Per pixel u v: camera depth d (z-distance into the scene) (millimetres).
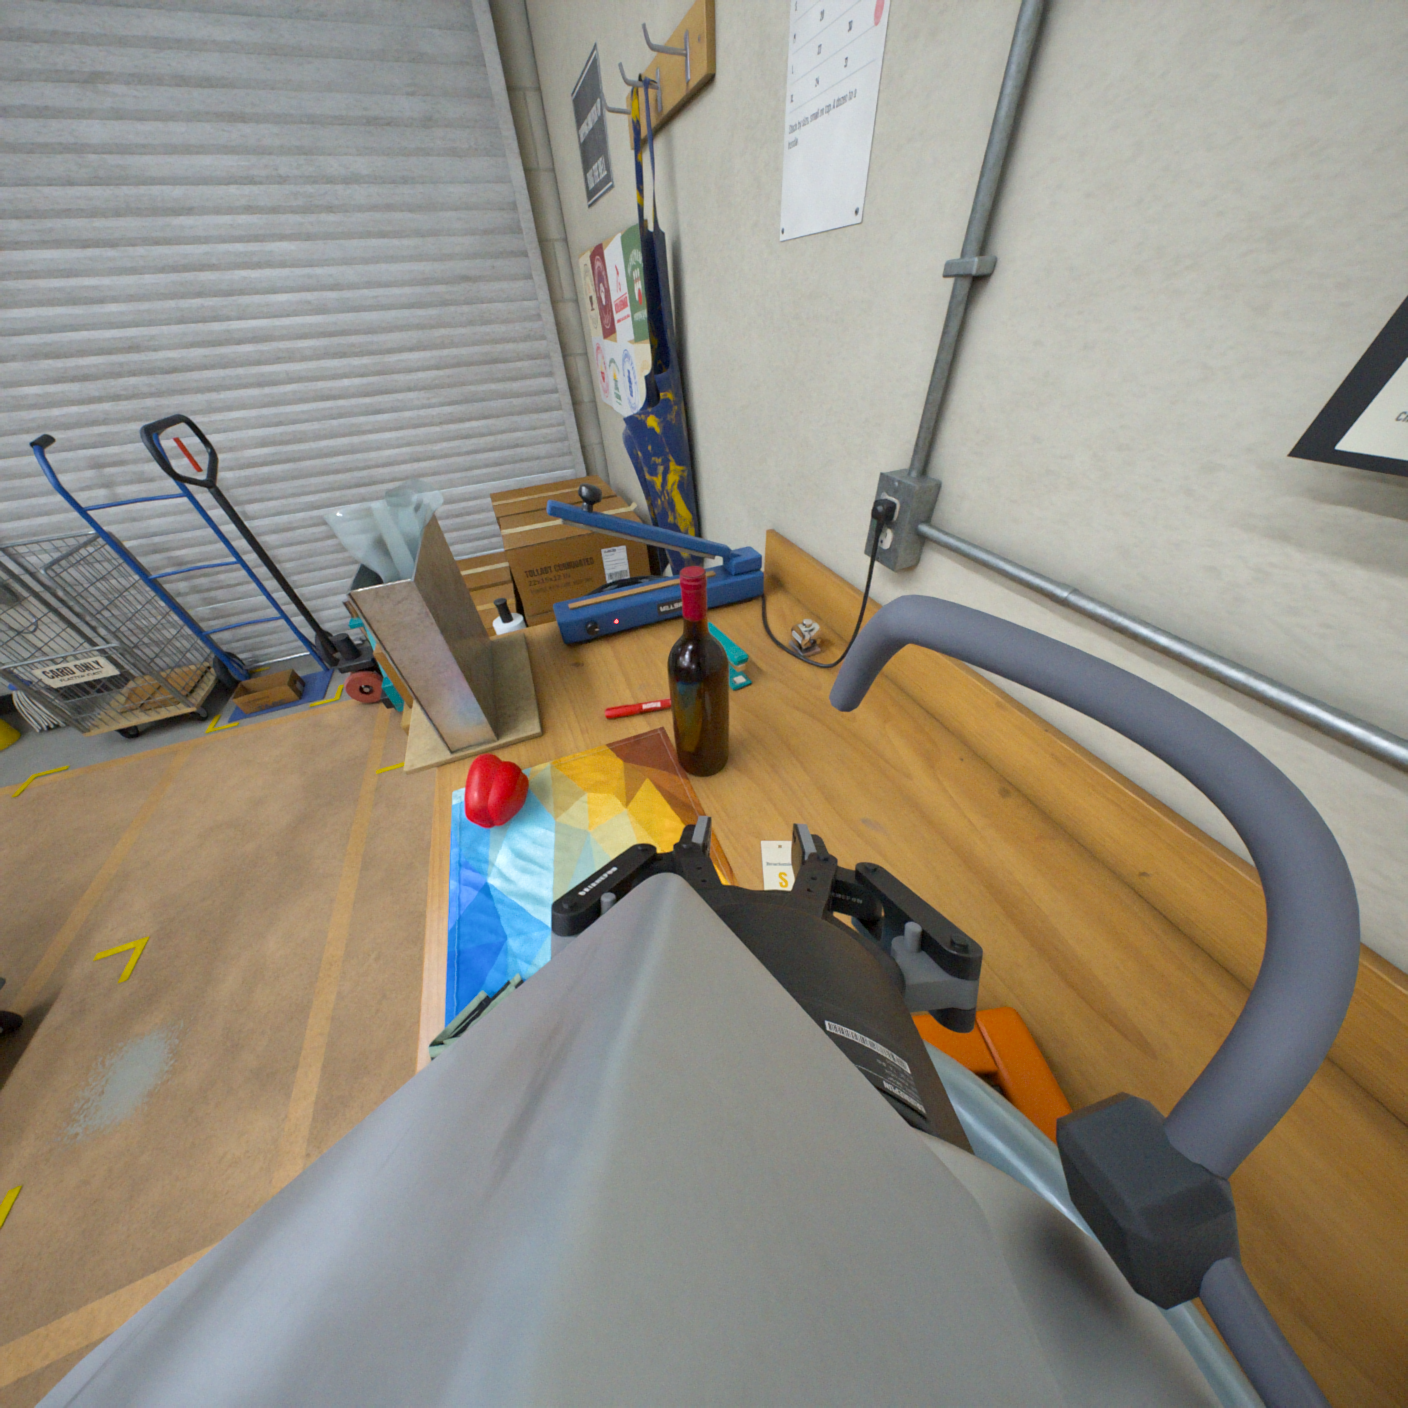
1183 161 321
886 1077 66
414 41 1555
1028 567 505
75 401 1751
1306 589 324
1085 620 466
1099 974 426
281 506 2161
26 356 1648
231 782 1870
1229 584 360
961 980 129
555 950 143
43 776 1956
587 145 1421
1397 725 304
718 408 1101
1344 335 281
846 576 818
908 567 672
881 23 485
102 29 1354
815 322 708
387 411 2101
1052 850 520
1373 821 325
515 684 787
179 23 1390
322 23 1477
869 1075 65
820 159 609
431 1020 428
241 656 2476
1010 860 514
